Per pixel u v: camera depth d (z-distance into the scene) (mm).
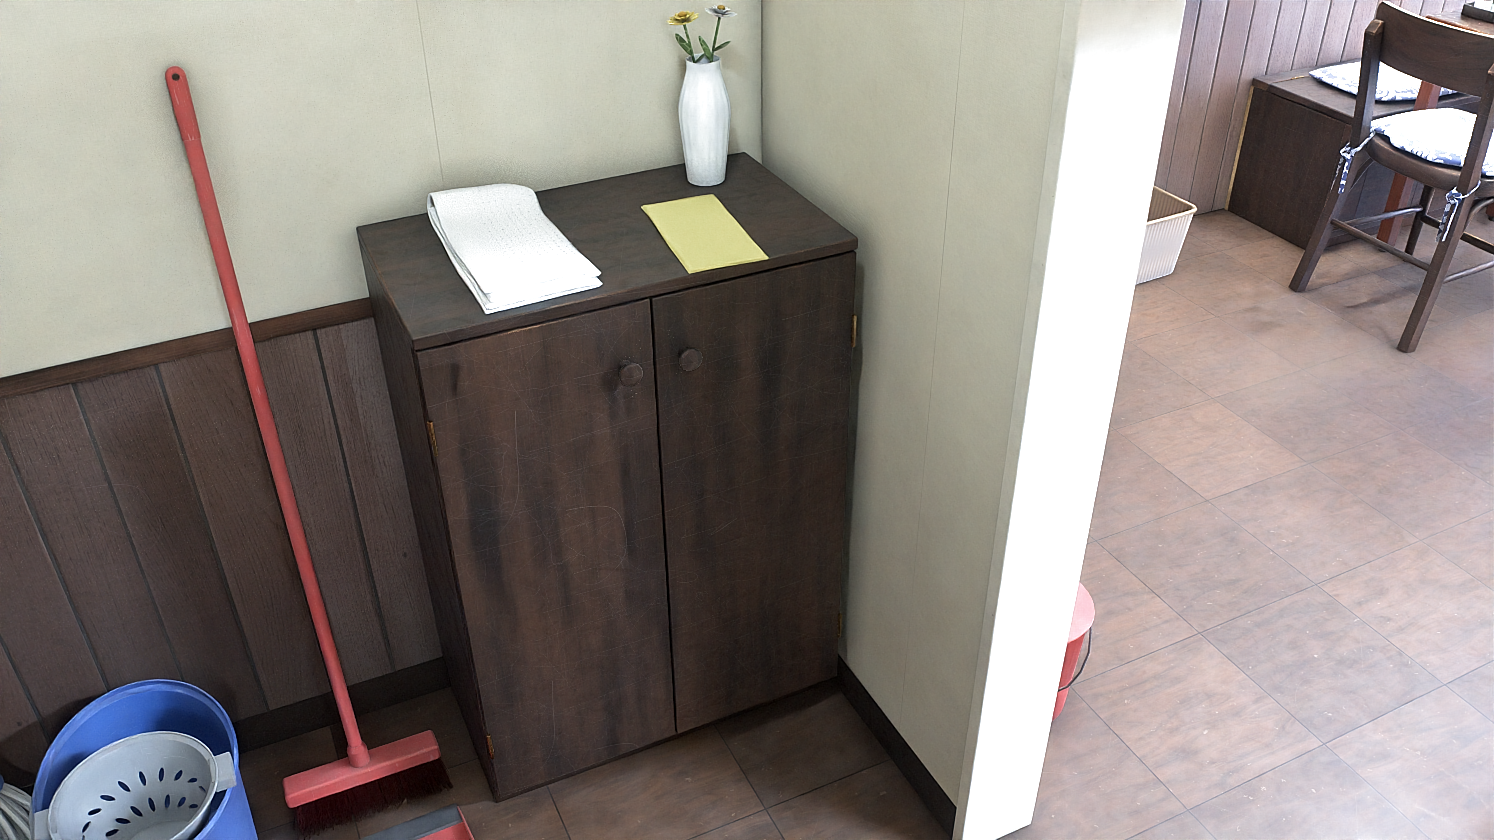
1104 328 1389
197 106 1507
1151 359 3077
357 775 1883
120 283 1574
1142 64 1215
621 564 1728
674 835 1900
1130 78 1217
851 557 1972
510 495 1584
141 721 1844
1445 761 1985
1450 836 1861
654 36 1723
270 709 2029
